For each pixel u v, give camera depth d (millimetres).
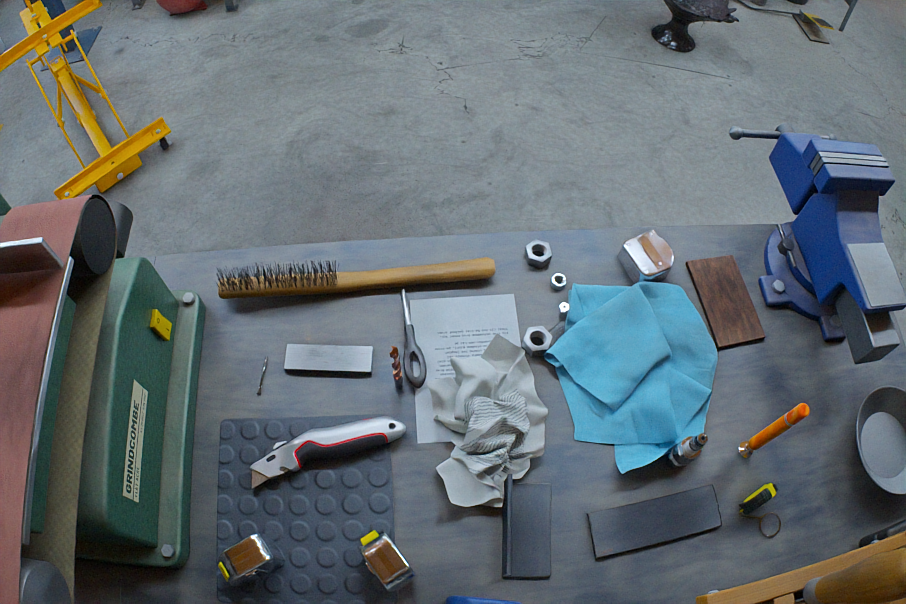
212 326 728
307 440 632
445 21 2441
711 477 631
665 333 695
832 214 649
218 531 600
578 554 594
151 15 2569
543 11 2492
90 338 501
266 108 2180
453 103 2178
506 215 1924
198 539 598
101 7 2662
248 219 1922
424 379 684
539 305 742
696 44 2417
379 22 2441
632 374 664
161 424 619
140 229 1910
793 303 730
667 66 2323
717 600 302
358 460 644
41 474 405
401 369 701
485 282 758
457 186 1981
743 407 671
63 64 2269
